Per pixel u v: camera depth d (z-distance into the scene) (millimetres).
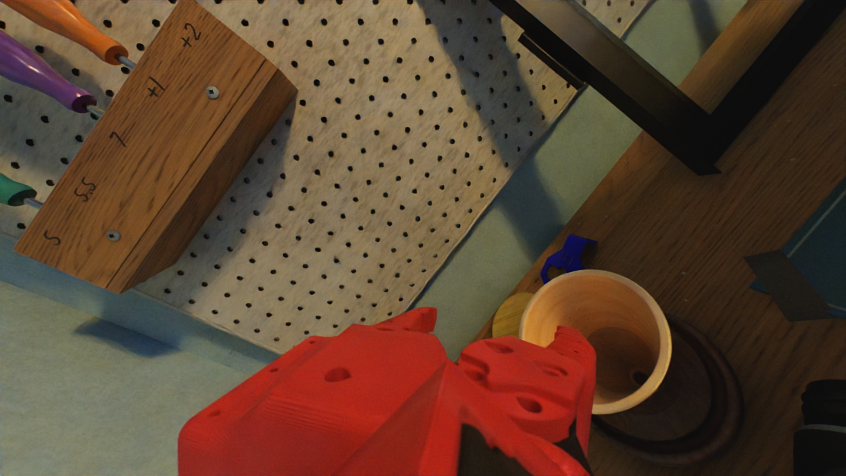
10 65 173
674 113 259
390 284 332
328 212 293
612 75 256
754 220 210
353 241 308
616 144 388
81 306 281
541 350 56
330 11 249
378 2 258
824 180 192
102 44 183
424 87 284
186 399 276
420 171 306
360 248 312
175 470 228
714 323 193
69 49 214
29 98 216
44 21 174
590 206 350
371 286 327
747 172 233
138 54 225
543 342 206
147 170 193
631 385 201
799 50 250
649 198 291
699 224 238
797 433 123
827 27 248
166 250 231
